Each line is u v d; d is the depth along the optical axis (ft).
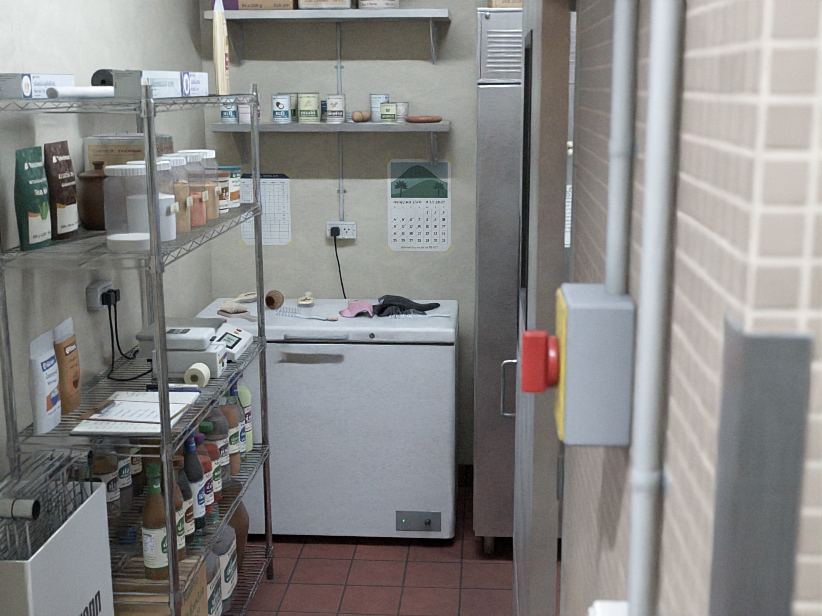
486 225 11.740
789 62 1.505
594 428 2.812
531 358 2.914
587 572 3.991
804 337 1.579
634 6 2.701
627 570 2.882
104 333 10.547
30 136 8.794
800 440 1.613
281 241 14.450
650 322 2.201
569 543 4.846
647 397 2.235
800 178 1.538
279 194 14.317
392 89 13.935
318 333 12.514
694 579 1.965
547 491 5.278
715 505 1.763
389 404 12.652
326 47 13.879
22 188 8.016
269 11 12.936
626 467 2.924
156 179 7.764
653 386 2.226
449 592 11.886
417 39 13.780
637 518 2.299
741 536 1.651
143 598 8.884
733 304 1.678
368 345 12.517
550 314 5.089
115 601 8.473
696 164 1.988
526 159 6.962
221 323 11.011
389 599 11.730
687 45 2.091
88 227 9.212
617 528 3.108
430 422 12.664
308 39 13.873
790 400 1.601
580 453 4.337
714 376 1.812
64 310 9.542
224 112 13.470
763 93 1.517
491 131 11.522
